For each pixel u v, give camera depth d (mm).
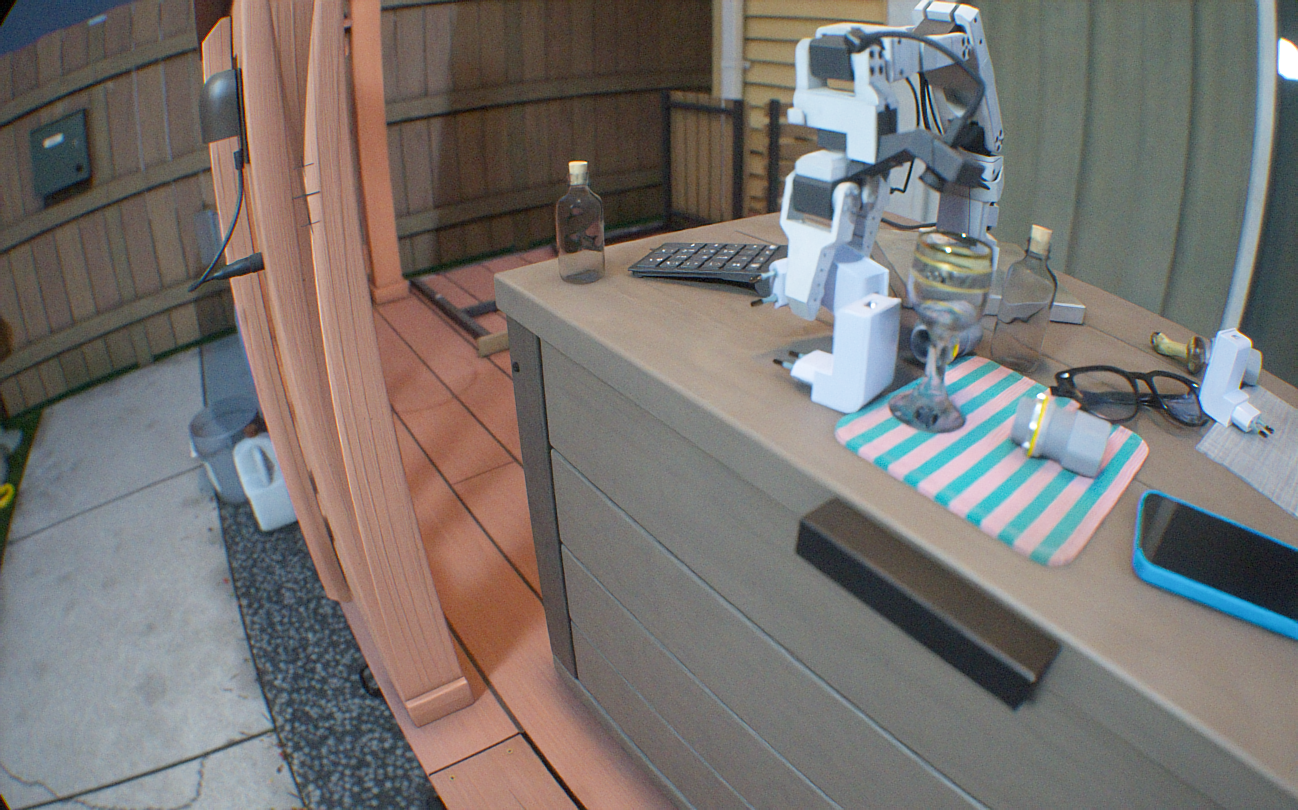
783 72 2549
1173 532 276
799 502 365
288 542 1699
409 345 1797
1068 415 329
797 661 432
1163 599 250
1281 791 142
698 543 483
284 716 1209
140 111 2171
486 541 1130
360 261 548
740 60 2668
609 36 3510
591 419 559
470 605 1002
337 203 513
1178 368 459
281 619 1454
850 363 382
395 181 3176
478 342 1695
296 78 442
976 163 338
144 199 2369
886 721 370
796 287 422
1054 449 330
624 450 529
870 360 377
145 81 2120
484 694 857
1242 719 179
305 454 1026
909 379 436
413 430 1427
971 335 447
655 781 722
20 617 1253
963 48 412
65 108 1882
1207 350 462
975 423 382
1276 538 270
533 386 625
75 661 1188
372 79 1735
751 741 513
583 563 673
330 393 579
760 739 503
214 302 2816
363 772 1121
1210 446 355
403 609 726
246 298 656
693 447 451
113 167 2193
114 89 2026
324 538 836
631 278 592
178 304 2661
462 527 1160
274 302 514
